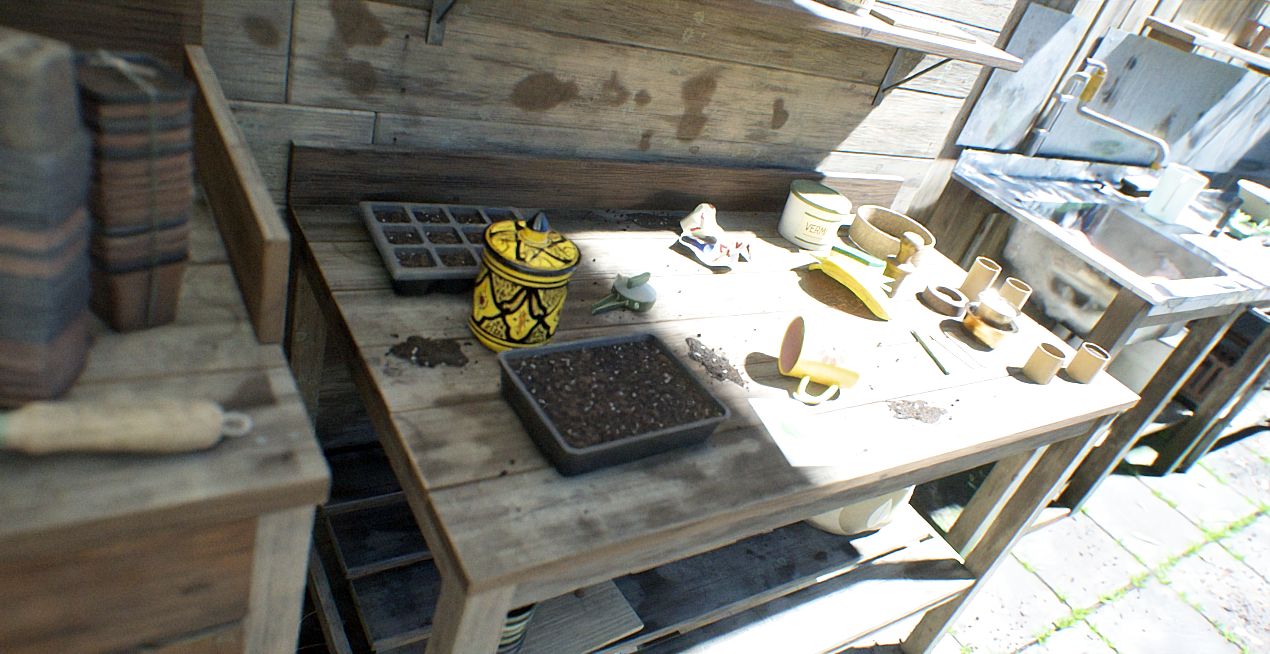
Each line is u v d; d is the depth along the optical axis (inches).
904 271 57.80
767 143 63.10
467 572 28.41
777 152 64.32
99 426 21.98
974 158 83.30
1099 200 92.82
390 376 35.57
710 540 37.68
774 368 46.21
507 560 29.34
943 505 93.53
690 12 52.15
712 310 49.64
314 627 58.95
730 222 61.95
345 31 41.81
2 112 19.45
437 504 30.46
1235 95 109.76
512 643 38.62
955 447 45.28
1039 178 92.55
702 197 61.01
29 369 22.53
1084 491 99.50
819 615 58.98
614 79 52.19
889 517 66.78
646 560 35.55
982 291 58.35
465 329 40.14
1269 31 93.86
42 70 19.50
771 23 56.17
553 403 34.83
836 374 44.50
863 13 53.09
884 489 45.32
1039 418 51.26
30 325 22.03
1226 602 97.18
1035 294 80.74
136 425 22.45
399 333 38.25
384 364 36.10
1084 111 84.41
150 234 25.50
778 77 59.58
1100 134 96.69
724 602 57.22
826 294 55.78
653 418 36.10
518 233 37.76
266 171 43.98
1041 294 80.23
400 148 46.24
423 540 53.50
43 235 20.96
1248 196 114.48
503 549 29.70
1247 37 94.93
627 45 51.26
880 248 64.95
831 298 55.58
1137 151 104.42
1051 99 87.18
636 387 37.75
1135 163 106.99
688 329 46.87
